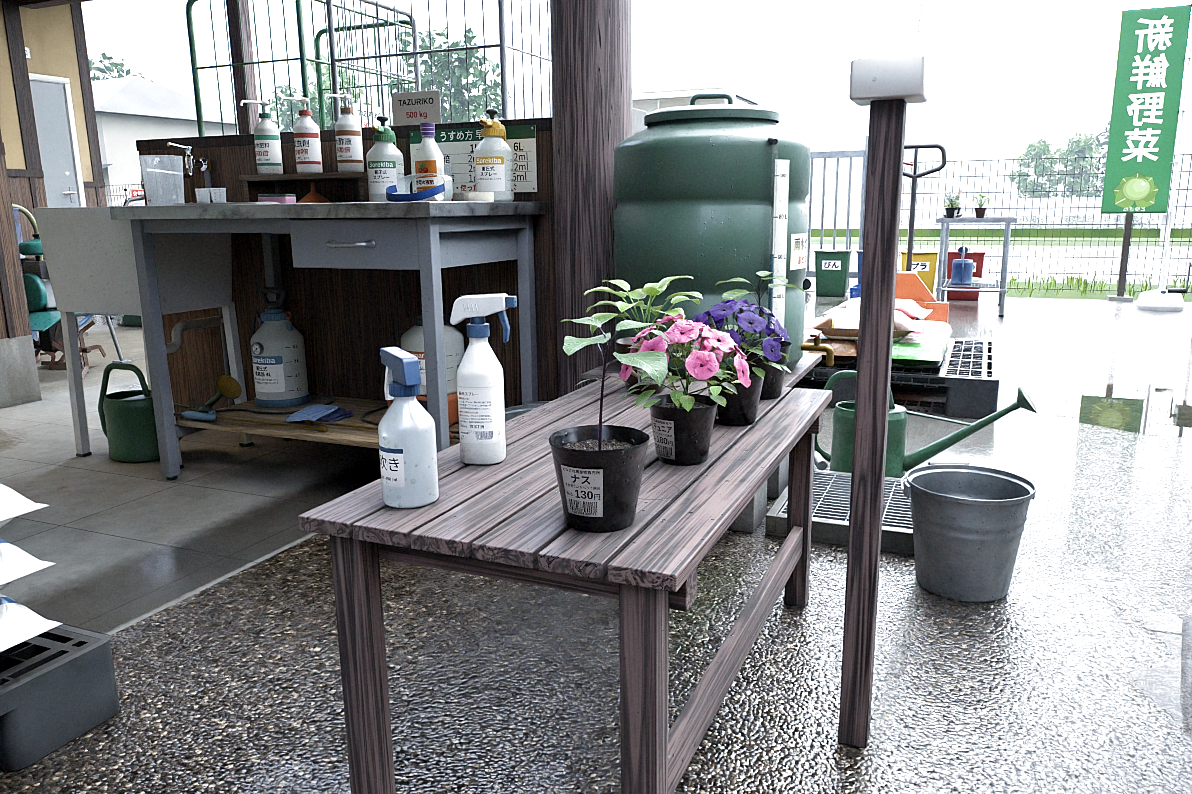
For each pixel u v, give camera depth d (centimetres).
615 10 246.7
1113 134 685.3
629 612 96.5
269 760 136.9
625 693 98.8
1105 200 696.3
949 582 188.6
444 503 114.1
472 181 281.8
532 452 137.4
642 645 96.7
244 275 327.6
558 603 190.0
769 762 134.9
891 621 180.0
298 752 138.8
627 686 98.5
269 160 296.5
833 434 277.5
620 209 231.5
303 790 129.7
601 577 94.8
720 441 142.6
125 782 132.0
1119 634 173.6
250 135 313.5
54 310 454.9
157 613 187.4
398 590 197.4
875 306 124.0
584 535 102.4
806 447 179.3
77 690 142.5
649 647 96.4
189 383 350.1
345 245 229.3
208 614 186.7
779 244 219.9
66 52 831.8
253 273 325.7
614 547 98.7
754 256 217.3
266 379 293.4
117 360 501.2
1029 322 624.9
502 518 108.5
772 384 171.9
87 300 288.6
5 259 383.3
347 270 308.8
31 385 398.0
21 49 602.3
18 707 133.7
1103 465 284.7
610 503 101.9
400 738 142.2
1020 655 165.9
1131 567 205.2
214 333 339.4
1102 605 186.1
